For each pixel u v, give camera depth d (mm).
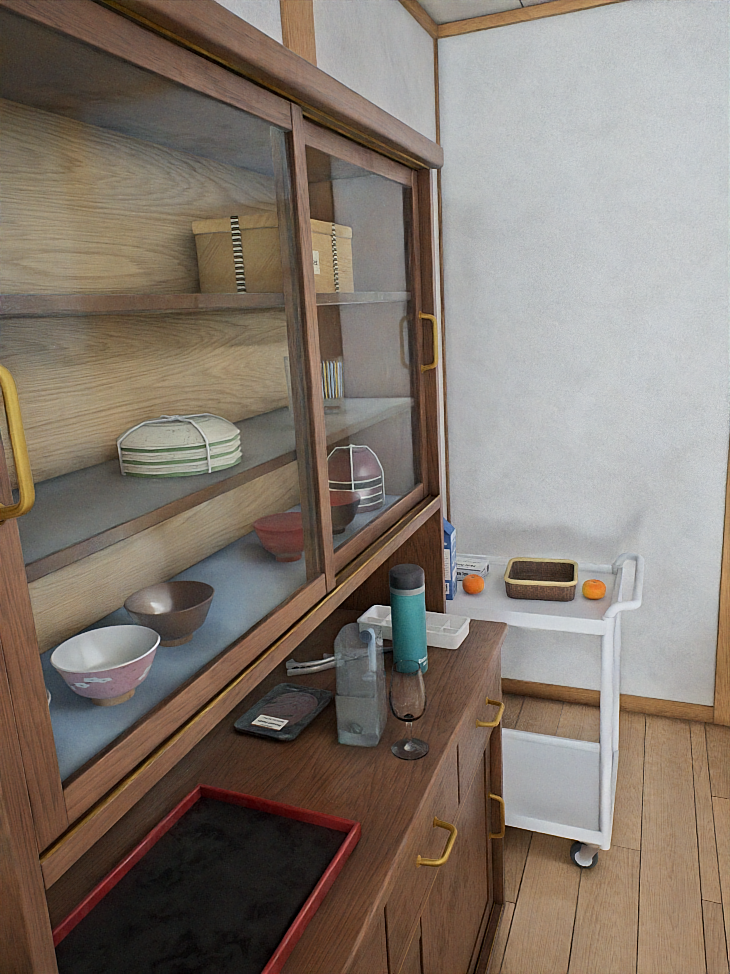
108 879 988
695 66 2348
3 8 566
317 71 986
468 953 1685
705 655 2775
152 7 681
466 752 1455
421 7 2395
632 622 2844
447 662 1568
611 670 1946
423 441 1655
